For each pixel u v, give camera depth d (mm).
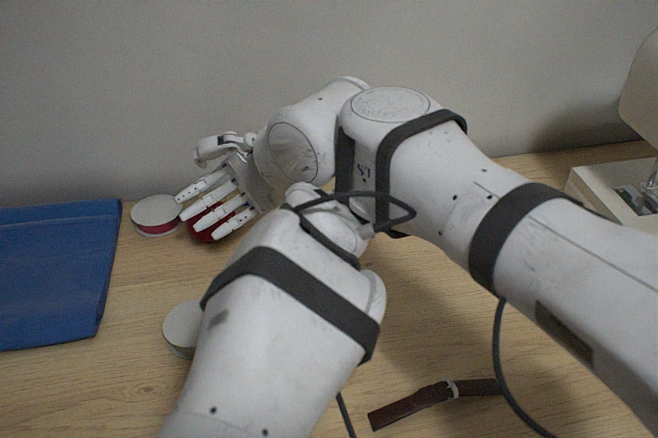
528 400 575
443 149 417
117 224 789
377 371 605
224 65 744
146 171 822
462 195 390
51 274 715
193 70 740
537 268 342
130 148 794
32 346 627
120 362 618
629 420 557
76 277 710
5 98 718
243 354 311
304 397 317
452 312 667
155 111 766
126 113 760
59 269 721
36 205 787
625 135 949
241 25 715
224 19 707
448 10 754
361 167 469
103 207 790
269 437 293
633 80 639
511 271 356
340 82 526
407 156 419
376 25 748
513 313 665
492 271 368
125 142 787
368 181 472
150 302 686
